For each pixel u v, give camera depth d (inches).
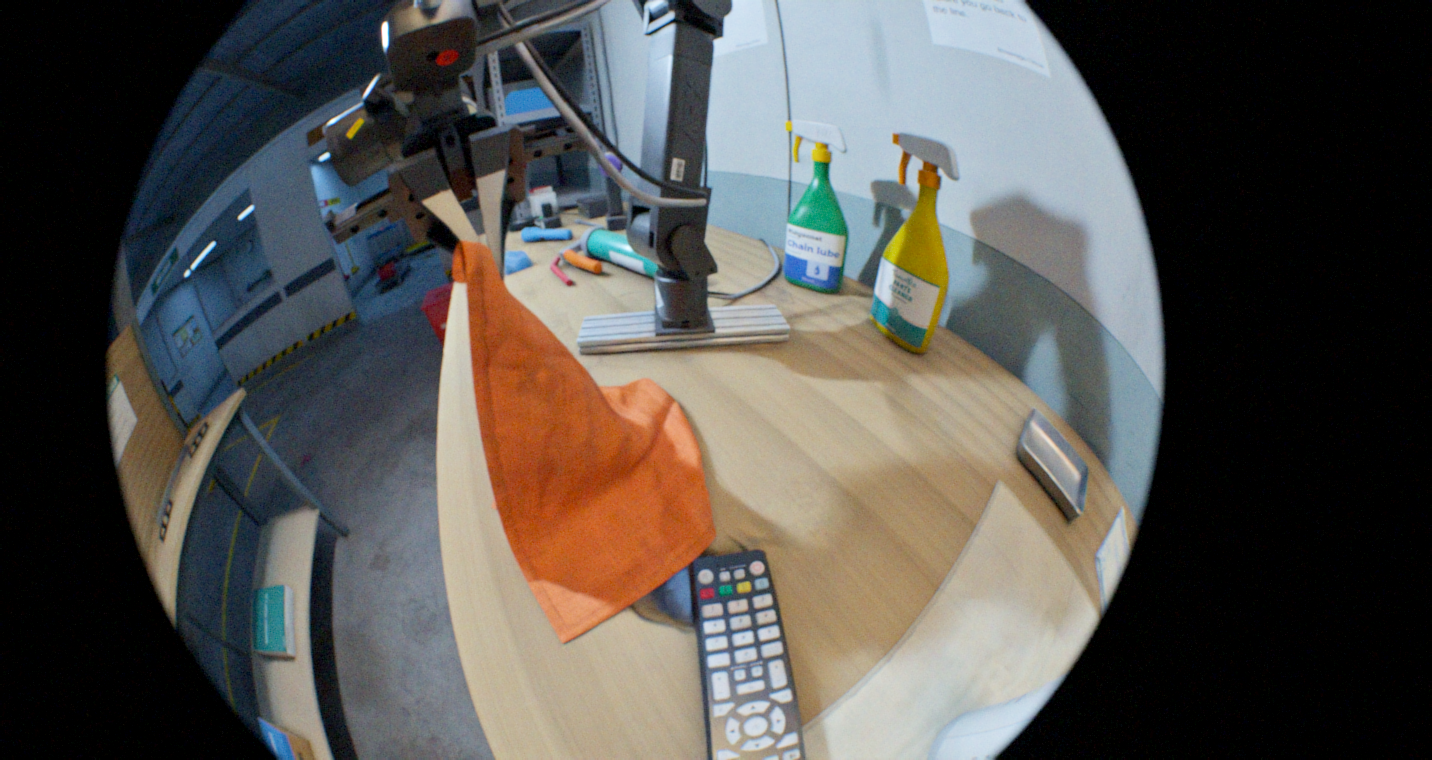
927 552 5.90
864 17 8.78
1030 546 3.81
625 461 8.86
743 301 18.57
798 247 18.22
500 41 4.74
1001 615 2.91
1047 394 7.86
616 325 16.25
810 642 5.20
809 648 5.08
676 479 9.55
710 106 26.48
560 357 6.91
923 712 2.18
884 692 3.31
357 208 5.26
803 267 18.62
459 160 5.52
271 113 92.37
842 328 15.35
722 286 20.45
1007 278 9.55
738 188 28.82
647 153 11.06
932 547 5.95
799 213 17.21
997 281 10.30
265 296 86.06
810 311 17.01
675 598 6.82
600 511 9.01
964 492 6.80
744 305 18.17
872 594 5.65
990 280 10.76
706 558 7.16
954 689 2.15
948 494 7.03
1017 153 5.64
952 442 8.49
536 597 6.97
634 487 9.65
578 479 8.00
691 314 14.33
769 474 9.44
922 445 8.85
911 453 8.74
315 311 106.46
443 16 2.81
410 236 238.67
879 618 5.05
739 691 4.19
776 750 2.78
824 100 16.01
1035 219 6.36
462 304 23.56
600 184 60.91
